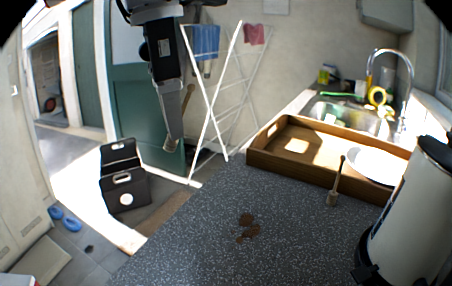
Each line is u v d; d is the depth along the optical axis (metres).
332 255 0.376
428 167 0.217
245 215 0.457
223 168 0.587
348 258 0.369
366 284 0.313
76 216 1.757
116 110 2.211
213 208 0.472
